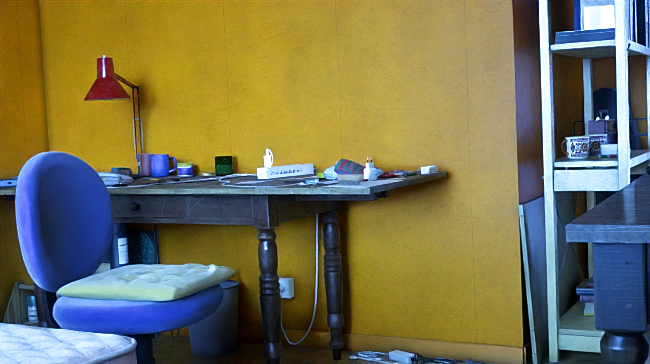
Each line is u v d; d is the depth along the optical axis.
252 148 3.705
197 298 2.521
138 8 3.917
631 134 3.874
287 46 3.585
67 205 2.704
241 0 3.666
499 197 3.231
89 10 4.047
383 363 3.365
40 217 2.497
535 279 3.270
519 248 3.213
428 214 3.365
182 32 3.818
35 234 2.459
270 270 2.993
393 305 3.467
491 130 3.222
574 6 3.697
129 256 4.012
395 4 3.352
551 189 3.223
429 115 3.328
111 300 2.492
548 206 3.233
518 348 3.241
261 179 3.299
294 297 3.675
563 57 3.872
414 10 3.319
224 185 3.049
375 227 3.474
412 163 3.377
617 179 3.124
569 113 3.972
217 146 3.787
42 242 2.491
